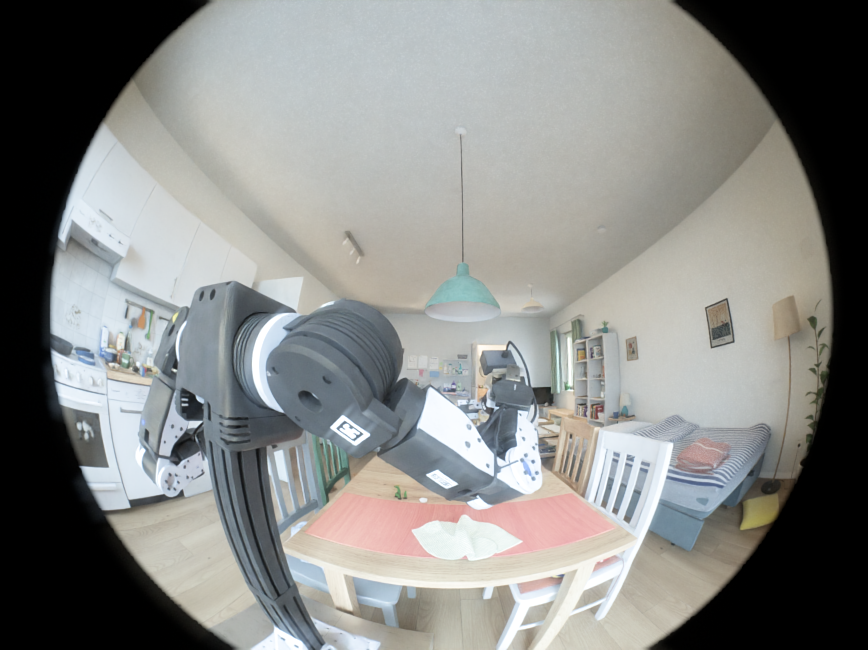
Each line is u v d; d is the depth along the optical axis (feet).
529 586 1.192
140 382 1.813
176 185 3.145
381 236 8.951
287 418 0.703
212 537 1.584
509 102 3.529
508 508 1.842
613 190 5.391
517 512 1.740
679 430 4.268
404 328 19.900
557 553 1.011
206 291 0.577
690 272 5.488
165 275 3.024
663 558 1.275
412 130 4.423
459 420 0.707
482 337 19.598
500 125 4.161
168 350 0.588
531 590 1.133
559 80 2.729
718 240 3.888
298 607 0.402
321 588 1.122
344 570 0.862
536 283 12.839
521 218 7.512
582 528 1.238
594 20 1.071
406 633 0.649
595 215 6.701
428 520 1.660
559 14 1.245
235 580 0.939
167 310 3.671
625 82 2.150
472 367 18.612
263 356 0.532
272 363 0.481
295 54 1.978
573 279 11.910
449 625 1.305
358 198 6.742
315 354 0.456
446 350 19.384
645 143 3.423
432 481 0.627
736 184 2.378
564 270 10.991
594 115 3.289
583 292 13.615
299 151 4.589
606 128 3.506
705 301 4.810
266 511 0.598
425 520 1.658
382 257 10.646
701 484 1.645
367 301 17.111
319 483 2.771
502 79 3.004
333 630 0.496
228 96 2.202
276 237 8.477
